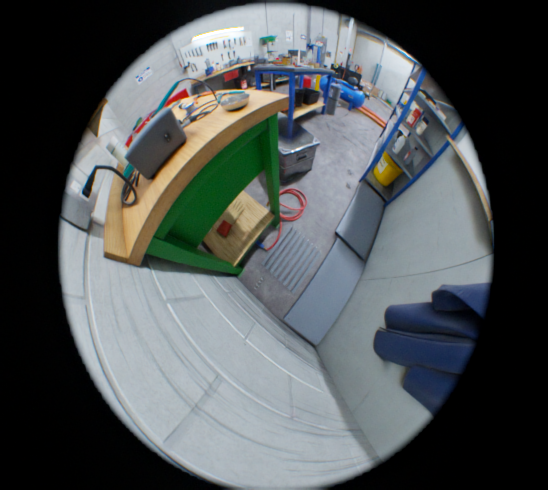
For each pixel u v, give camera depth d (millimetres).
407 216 620
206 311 337
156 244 230
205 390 118
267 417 131
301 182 1194
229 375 192
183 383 99
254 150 415
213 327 302
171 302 234
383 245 842
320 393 296
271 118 289
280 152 869
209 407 92
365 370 333
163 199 184
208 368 168
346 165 1249
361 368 362
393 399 109
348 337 621
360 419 141
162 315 174
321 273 957
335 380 433
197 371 142
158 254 249
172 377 92
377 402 154
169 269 317
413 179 592
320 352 757
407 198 681
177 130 157
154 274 234
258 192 1184
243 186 511
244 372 231
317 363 586
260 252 1061
